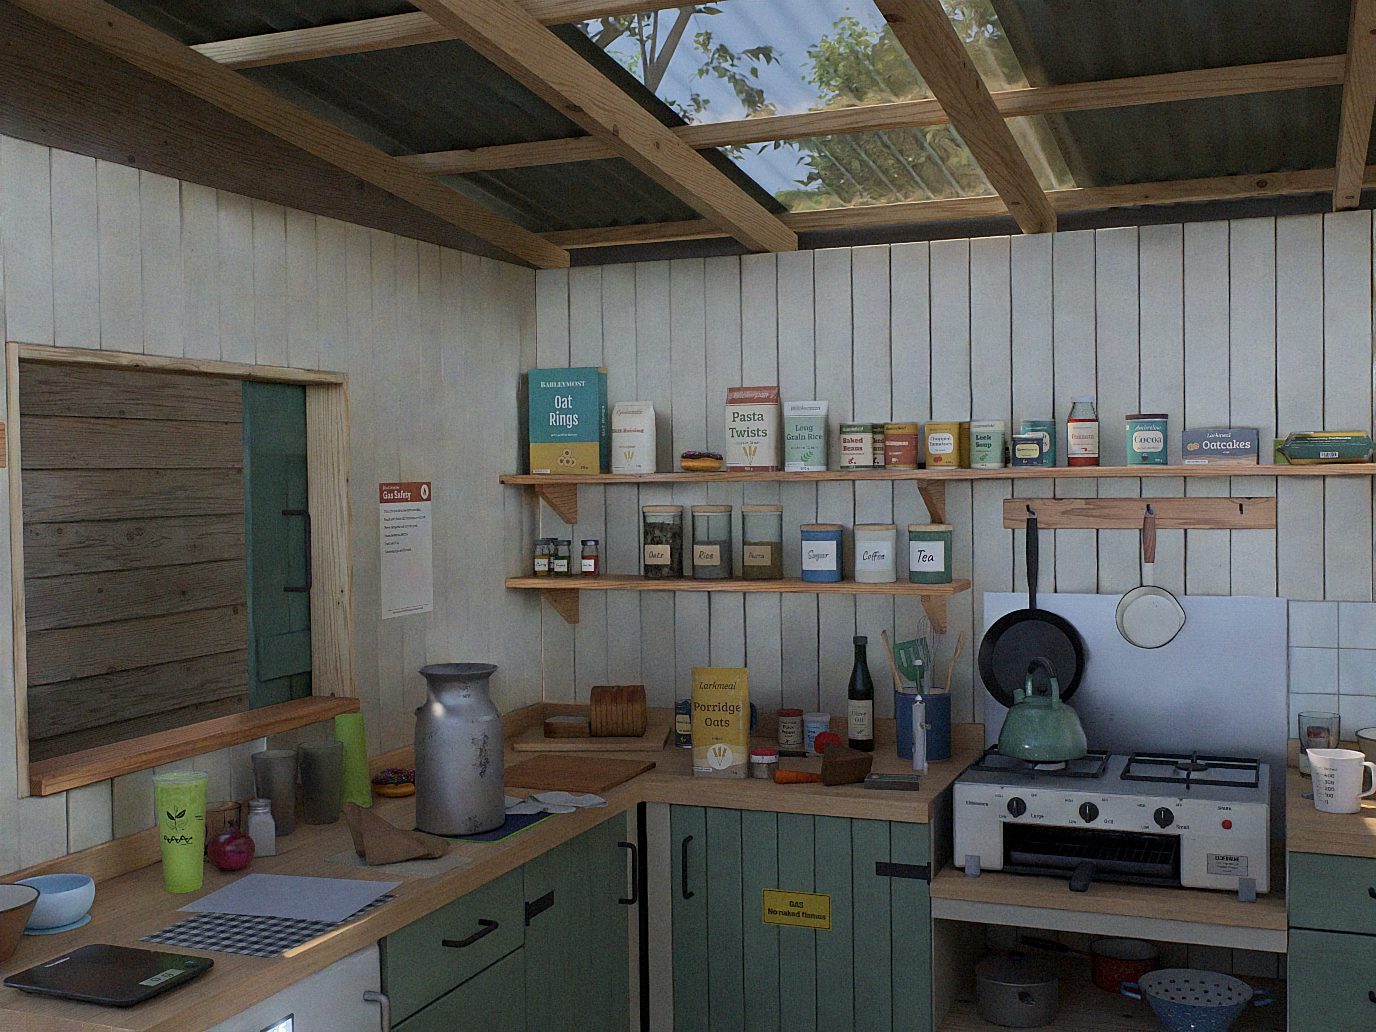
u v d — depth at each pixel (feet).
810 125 10.110
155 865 8.391
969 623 11.506
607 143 9.505
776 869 10.142
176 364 8.659
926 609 11.178
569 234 13.332
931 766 10.843
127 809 8.301
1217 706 10.835
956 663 11.553
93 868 7.993
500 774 9.077
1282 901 9.166
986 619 11.446
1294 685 10.620
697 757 10.573
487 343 12.048
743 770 10.514
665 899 10.458
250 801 8.569
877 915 9.884
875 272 11.697
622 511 12.580
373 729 10.532
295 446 10.218
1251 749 10.757
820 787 10.186
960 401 11.478
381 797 10.071
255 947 6.897
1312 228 10.507
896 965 9.846
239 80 9.322
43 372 11.080
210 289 8.953
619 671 12.637
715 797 10.221
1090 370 11.107
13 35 7.574
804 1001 10.095
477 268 11.903
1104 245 11.041
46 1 7.874
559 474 12.306
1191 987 9.962
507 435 12.352
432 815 8.922
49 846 7.778
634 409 12.025
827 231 12.792
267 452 9.937
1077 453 10.791
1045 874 9.693
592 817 9.690
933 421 10.911
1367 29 7.416
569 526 12.771
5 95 7.526
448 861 8.349
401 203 10.885
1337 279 10.457
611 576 12.354
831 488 11.887
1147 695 11.017
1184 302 10.886
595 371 12.178
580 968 9.668
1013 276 11.297
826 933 10.021
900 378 11.649
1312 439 9.975
